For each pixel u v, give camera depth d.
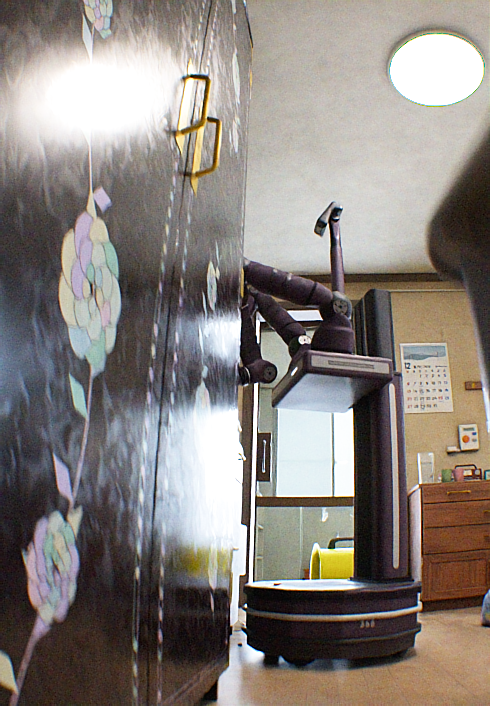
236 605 2.002
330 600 1.397
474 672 1.101
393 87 2.201
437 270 0.258
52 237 0.380
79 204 0.426
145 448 0.590
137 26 0.541
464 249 0.217
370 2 1.762
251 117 2.453
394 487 1.715
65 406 0.400
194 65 0.843
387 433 1.780
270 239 3.472
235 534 1.878
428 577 2.629
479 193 0.210
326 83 2.219
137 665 0.503
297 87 2.254
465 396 3.443
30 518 0.333
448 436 3.361
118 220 0.518
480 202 0.210
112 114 0.489
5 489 0.306
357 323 2.094
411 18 1.811
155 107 0.630
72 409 0.412
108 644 0.436
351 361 1.740
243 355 1.884
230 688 1.116
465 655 1.334
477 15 1.725
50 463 0.370
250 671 1.319
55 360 0.386
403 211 3.106
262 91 2.288
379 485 1.725
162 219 0.672
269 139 2.598
